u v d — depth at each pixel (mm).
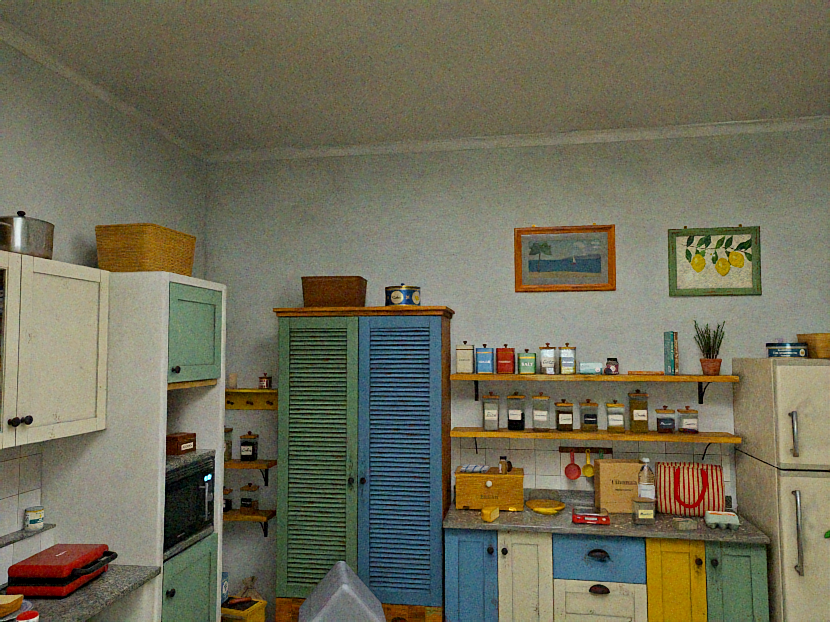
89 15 2641
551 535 3424
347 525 3681
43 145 2952
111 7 2578
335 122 3843
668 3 2552
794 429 3084
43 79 2962
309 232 4308
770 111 3711
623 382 3937
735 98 3514
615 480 3690
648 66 3108
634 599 3343
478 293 4106
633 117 3781
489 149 4143
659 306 3927
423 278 4168
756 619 3248
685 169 3944
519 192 4098
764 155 3877
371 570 3649
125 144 3555
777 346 3405
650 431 3848
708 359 3703
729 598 3279
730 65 3109
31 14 2640
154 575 2738
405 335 3701
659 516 3604
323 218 4297
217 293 3365
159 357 2847
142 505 2823
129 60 3040
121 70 3147
